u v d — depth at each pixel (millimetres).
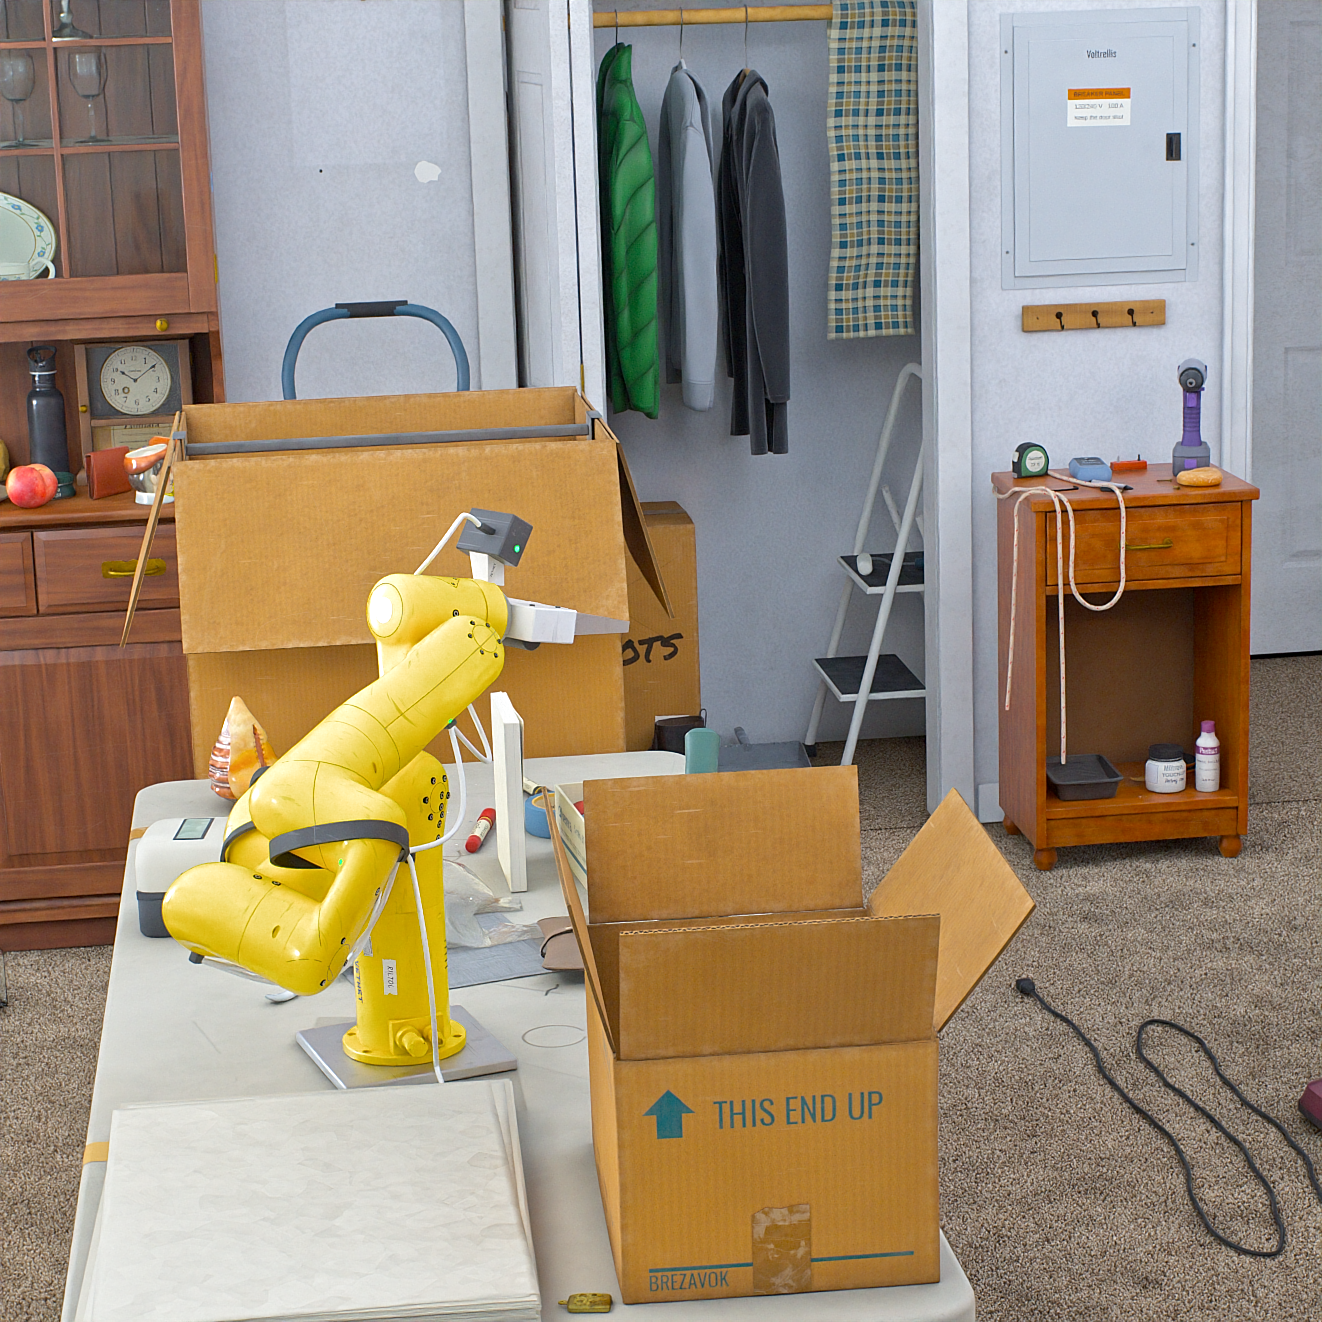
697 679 6721
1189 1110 4849
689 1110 2486
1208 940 5660
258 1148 2788
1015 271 6184
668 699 6721
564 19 5628
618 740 4308
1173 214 6198
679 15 6398
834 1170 2510
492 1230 2594
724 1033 2464
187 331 5679
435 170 5996
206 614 4112
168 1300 2478
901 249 6558
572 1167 2810
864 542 6907
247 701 4227
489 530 3079
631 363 6344
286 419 4668
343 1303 2463
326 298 6026
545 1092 2996
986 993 5418
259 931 2736
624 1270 2514
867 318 6591
